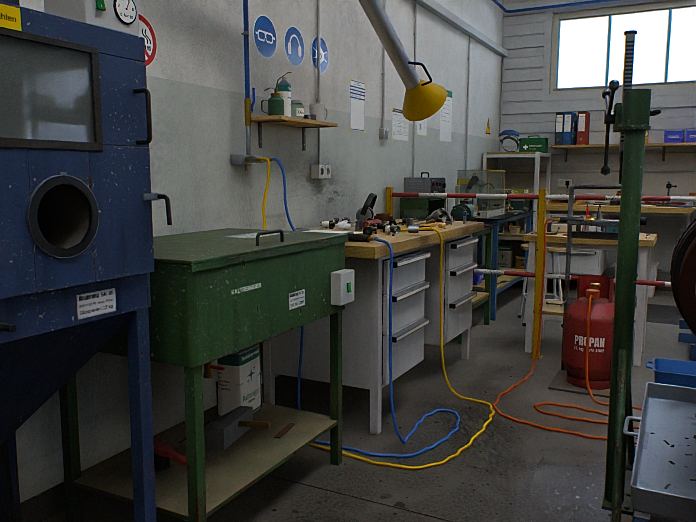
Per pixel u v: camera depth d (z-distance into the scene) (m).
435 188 4.473
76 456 2.045
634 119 1.835
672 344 4.404
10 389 1.426
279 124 3.243
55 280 1.381
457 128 5.724
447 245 3.517
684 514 1.339
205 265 1.742
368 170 4.180
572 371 3.488
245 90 2.903
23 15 1.280
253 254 1.934
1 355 1.335
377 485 2.400
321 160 3.636
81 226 1.454
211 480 2.042
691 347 4.013
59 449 2.195
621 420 1.849
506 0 6.792
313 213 3.594
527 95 6.807
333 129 3.737
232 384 2.515
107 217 1.494
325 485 2.400
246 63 2.885
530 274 4.023
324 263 2.335
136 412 1.663
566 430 2.890
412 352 3.118
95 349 1.594
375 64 4.175
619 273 1.914
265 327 2.025
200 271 1.735
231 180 2.929
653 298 6.035
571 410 3.168
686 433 1.787
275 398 3.327
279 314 2.092
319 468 2.538
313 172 3.533
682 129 6.018
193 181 2.704
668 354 4.159
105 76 1.465
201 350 1.759
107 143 1.481
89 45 1.422
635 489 1.373
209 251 1.898
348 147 3.915
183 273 1.714
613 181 6.528
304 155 3.472
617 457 1.816
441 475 2.481
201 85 2.712
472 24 5.917
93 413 2.314
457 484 2.410
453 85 5.556
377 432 2.861
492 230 4.880
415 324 3.077
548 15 6.619
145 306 1.640
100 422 2.344
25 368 1.423
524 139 6.654
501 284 5.292
